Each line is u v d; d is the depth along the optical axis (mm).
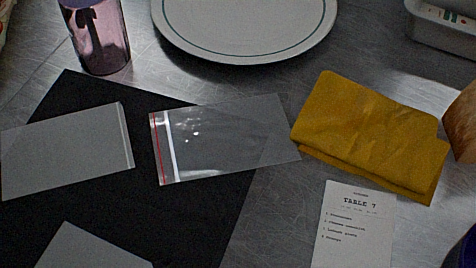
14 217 482
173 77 601
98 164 523
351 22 668
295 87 594
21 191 501
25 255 458
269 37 636
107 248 466
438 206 498
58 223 480
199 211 492
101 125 555
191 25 647
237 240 475
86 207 492
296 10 670
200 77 602
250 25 650
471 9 664
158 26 628
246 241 475
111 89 587
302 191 509
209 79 600
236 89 591
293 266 460
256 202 501
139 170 520
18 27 659
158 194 503
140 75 603
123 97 580
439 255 465
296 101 581
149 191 505
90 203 495
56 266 452
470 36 590
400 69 616
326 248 470
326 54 629
